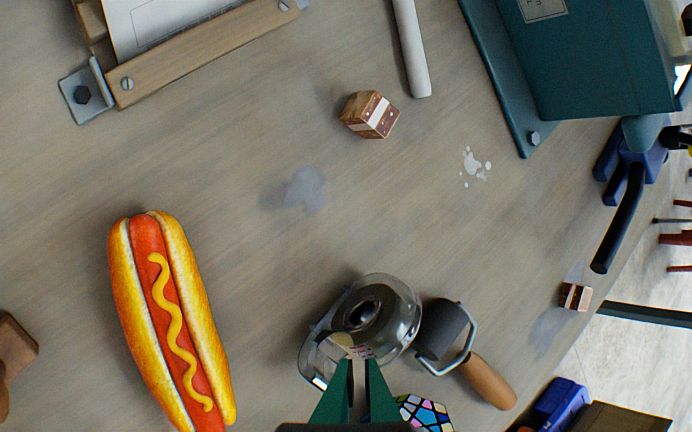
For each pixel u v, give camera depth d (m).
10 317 0.189
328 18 0.357
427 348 0.343
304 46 0.342
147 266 0.217
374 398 0.157
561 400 1.588
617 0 0.363
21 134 0.218
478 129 0.441
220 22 0.270
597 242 0.557
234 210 0.299
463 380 0.404
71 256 0.228
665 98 0.368
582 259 0.534
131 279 0.214
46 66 0.232
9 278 0.199
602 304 1.785
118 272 0.215
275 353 0.301
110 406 0.221
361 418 0.331
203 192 0.287
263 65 0.322
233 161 0.302
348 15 0.367
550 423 1.495
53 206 0.226
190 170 0.284
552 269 0.495
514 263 0.457
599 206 0.564
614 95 0.406
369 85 0.373
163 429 0.239
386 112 0.343
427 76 0.388
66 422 0.198
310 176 0.335
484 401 0.418
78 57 0.245
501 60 0.457
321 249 0.334
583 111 0.440
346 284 0.343
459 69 0.433
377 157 0.371
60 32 0.238
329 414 0.140
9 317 0.188
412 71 0.384
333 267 0.338
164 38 0.266
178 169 0.279
